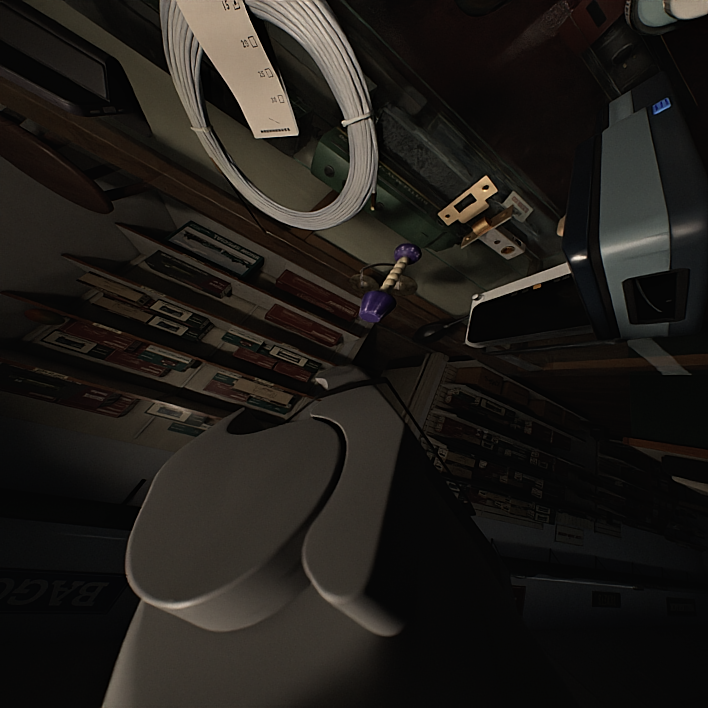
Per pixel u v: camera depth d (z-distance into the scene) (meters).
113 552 1.252
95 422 1.321
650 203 0.070
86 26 0.375
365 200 0.263
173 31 0.175
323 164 0.360
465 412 2.591
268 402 1.643
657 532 3.723
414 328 2.259
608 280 0.082
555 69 0.441
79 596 1.168
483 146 0.584
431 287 0.564
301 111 0.330
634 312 0.092
